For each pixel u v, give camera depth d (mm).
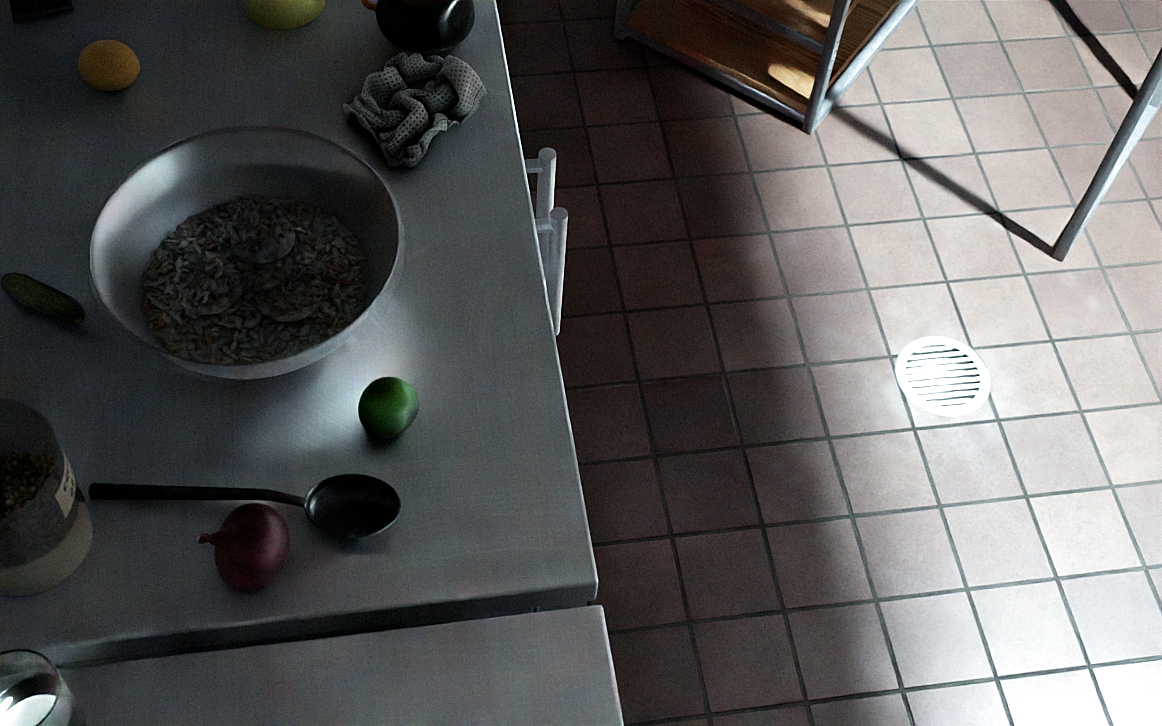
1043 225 2787
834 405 2530
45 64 1671
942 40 3067
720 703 2212
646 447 2464
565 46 3005
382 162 1609
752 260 2705
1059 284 2707
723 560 2350
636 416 2498
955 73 3012
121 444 1391
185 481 1371
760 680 2236
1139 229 2793
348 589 1316
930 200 2810
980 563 2368
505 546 1348
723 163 2840
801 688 2232
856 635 2286
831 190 2813
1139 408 2556
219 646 1324
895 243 2745
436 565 1334
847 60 2931
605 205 2765
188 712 1244
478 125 1648
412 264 1530
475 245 1549
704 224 2750
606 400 2514
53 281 1496
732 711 2206
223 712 1246
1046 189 2840
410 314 1493
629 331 2600
